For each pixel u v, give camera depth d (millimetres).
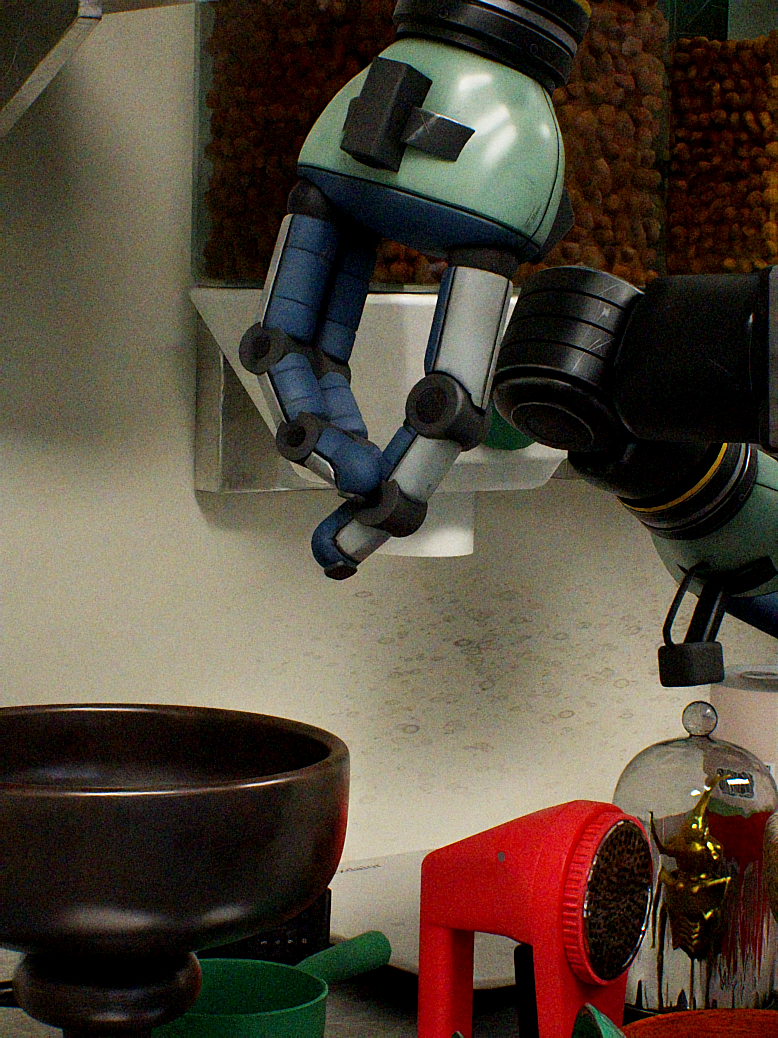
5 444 1275
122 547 1322
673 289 1001
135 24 1300
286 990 1008
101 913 738
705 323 978
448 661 1463
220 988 1016
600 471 1052
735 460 1073
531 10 797
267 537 1378
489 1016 1150
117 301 1307
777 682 1455
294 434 802
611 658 1542
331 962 1031
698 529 1081
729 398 974
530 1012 976
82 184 1289
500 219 787
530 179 789
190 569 1349
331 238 821
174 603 1345
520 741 1503
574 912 960
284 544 1385
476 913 993
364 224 822
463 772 1478
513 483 1265
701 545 1096
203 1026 939
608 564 1534
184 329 1334
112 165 1299
